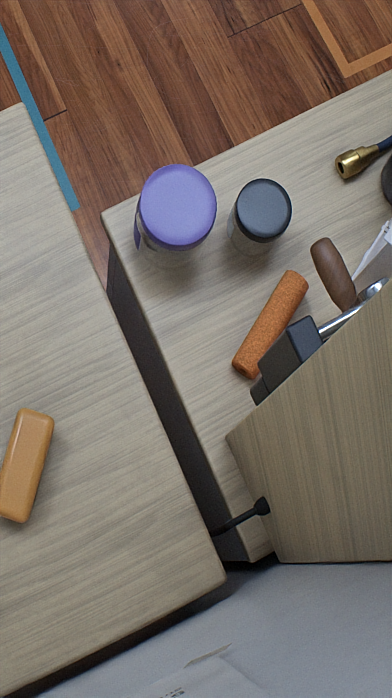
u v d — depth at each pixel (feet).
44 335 3.021
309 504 2.304
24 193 3.167
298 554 2.622
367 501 1.840
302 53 6.389
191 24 6.479
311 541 2.417
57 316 3.038
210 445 3.058
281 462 2.436
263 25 6.463
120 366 2.983
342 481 1.963
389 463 1.642
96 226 6.062
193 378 3.127
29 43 6.472
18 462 2.791
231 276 3.227
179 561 2.794
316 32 6.436
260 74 6.349
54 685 2.836
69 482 2.879
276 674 1.440
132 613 2.752
